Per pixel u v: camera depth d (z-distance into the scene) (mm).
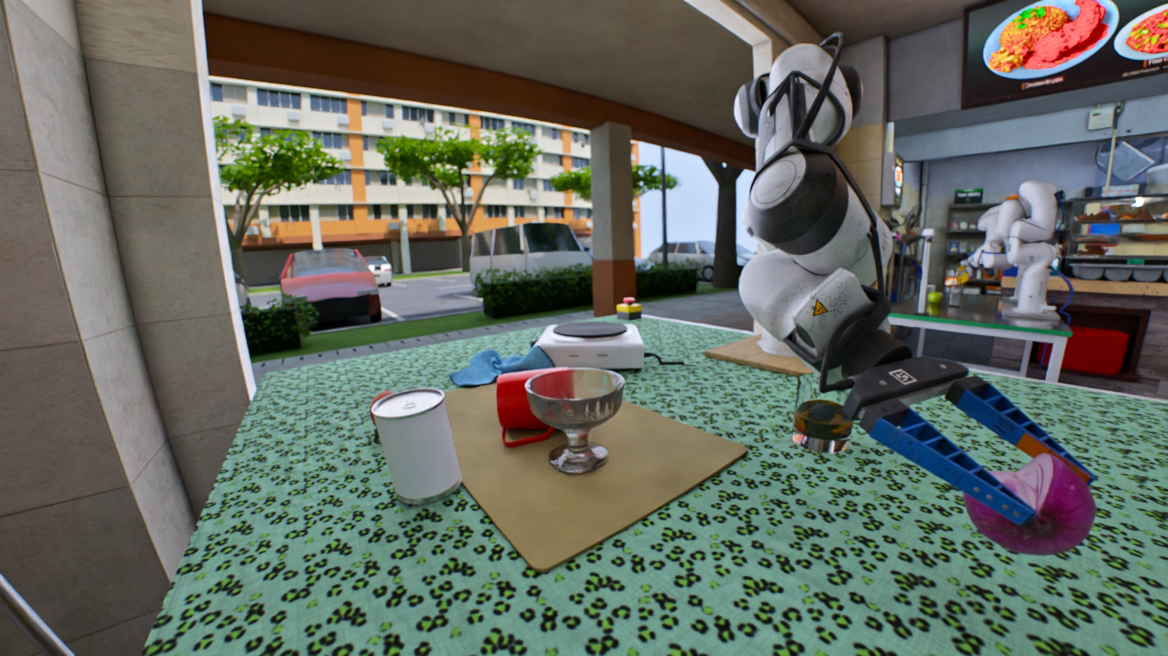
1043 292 1418
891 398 280
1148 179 2605
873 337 317
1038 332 1222
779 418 603
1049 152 4568
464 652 236
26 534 518
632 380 825
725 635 245
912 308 1757
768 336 953
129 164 698
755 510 383
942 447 238
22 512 514
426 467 396
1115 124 2739
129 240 718
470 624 258
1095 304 2015
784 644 233
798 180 321
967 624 227
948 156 3800
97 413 569
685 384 788
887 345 305
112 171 682
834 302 309
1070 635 207
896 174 2897
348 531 353
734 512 383
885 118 2859
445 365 966
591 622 262
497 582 300
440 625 256
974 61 2263
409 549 334
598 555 333
